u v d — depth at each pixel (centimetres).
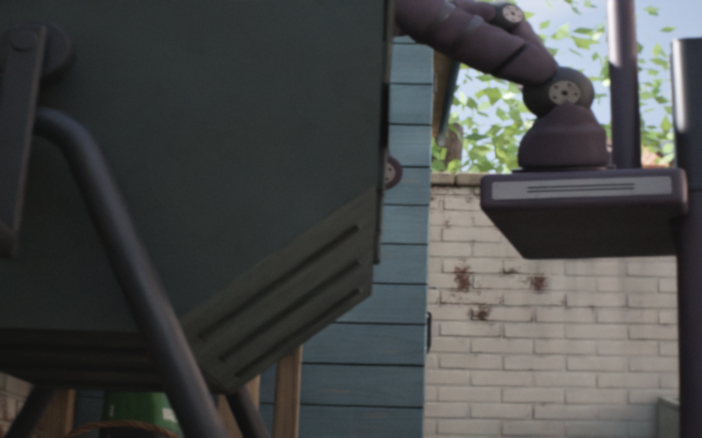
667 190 208.2
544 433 488.3
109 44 104.5
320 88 103.1
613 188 210.6
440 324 501.7
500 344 499.2
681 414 207.7
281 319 123.6
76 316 97.5
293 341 139.9
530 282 506.7
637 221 219.6
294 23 104.9
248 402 152.4
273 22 104.9
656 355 497.3
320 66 103.7
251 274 100.3
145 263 93.3
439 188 518.8
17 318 97.5
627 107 235.3
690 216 215.8
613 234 230.2
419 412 319.2
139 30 104.8
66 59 98.3
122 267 93.0
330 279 124.7
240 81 103.3
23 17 105.3
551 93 215.9
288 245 99.9
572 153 215.0
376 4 105.4
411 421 318.5
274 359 147.3
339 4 105.4
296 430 291.8
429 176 338.2
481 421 489.9
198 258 98.8
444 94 471.6
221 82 103.3
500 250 510.8
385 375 322.2
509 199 214.5
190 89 103.2
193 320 101.1
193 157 101.4
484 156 707.6
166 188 100.6
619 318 501.7
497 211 215.5
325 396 320.7
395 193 336.9
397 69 347.8
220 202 100.2
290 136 101.9
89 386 137.9
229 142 101.7
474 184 516.3
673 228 223.0
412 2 215.2
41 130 96.7
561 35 701.9
